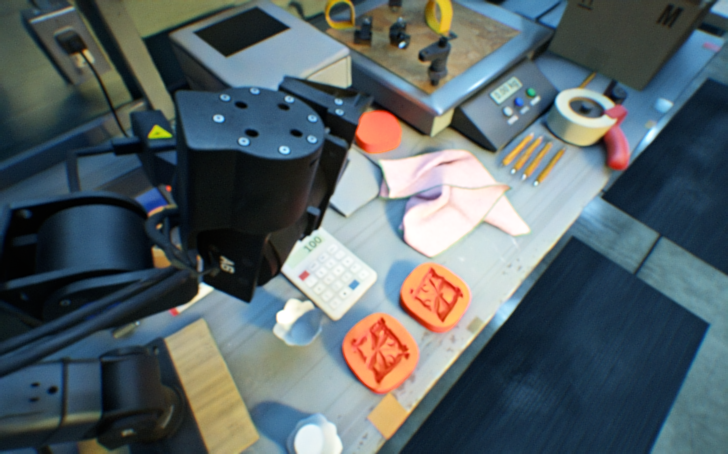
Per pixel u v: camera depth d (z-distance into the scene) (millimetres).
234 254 231
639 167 1969
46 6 595
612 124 739
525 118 781
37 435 294
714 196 1863
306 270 585
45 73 669
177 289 212
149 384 368
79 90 723
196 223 193
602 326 1477
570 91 793
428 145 771
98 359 348
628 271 1617
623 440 1254
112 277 188
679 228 1749
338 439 464
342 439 470
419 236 627
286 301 574
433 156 716
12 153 707
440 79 693
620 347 1430
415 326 554
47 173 715
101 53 671
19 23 605
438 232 642
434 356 530
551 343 1436
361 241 637
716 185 1906
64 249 187
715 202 1841
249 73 595
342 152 282
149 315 221
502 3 1086
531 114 790
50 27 599
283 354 529
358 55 779
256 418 482
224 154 167
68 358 326
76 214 199
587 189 709
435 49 649
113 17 615
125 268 192
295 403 493
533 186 701
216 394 482
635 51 844
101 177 711
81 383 325
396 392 502
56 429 300
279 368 518
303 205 218
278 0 905
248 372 514
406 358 513
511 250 631
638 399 1327
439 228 644
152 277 183
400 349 520
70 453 458
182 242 238
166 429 435
